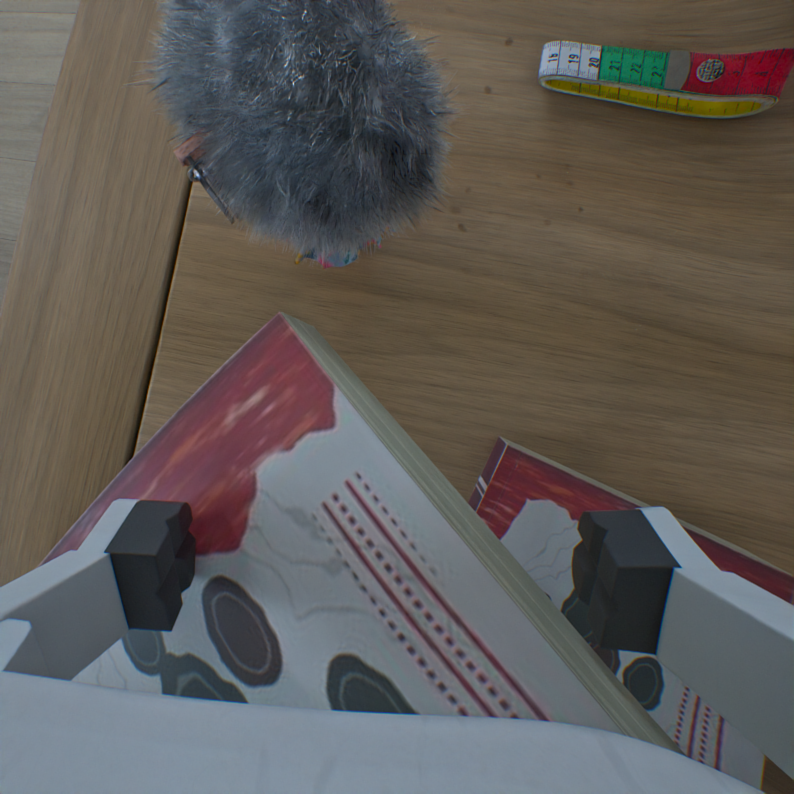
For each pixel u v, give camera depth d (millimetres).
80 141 309
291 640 94
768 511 238
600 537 86
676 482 245
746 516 239
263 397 109
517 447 244
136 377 293
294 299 282
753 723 72
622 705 77
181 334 291
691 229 252
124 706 54
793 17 252
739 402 243
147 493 118
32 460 300
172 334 292
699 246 250
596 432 253
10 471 302
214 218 292
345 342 276
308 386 105
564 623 89
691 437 245
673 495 245
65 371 301
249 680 97
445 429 265
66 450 297
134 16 309
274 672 95
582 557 93
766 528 238
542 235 264
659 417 249
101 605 89
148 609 93
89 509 128
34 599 79
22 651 70
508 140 269
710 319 247
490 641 78
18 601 78
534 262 264
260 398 110
